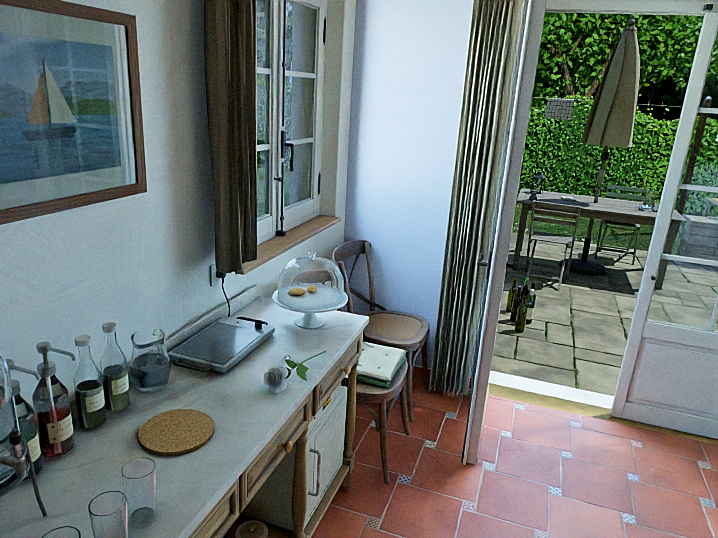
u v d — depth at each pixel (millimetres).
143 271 1671
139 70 1523
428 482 2566
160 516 1154
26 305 1295
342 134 3090
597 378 3641
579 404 3303
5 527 1101
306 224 2969
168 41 1615
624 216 5421
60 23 1256
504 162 2235
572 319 4611
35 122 1235
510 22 2627
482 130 2786
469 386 3397
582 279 5660
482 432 2974
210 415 1511
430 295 3315
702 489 2641
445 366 3219
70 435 1312
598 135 5451
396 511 2377
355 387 2310
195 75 1760
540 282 5483
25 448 1062
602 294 5252
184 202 1810
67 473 1259
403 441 2854
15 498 1177
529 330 4324
